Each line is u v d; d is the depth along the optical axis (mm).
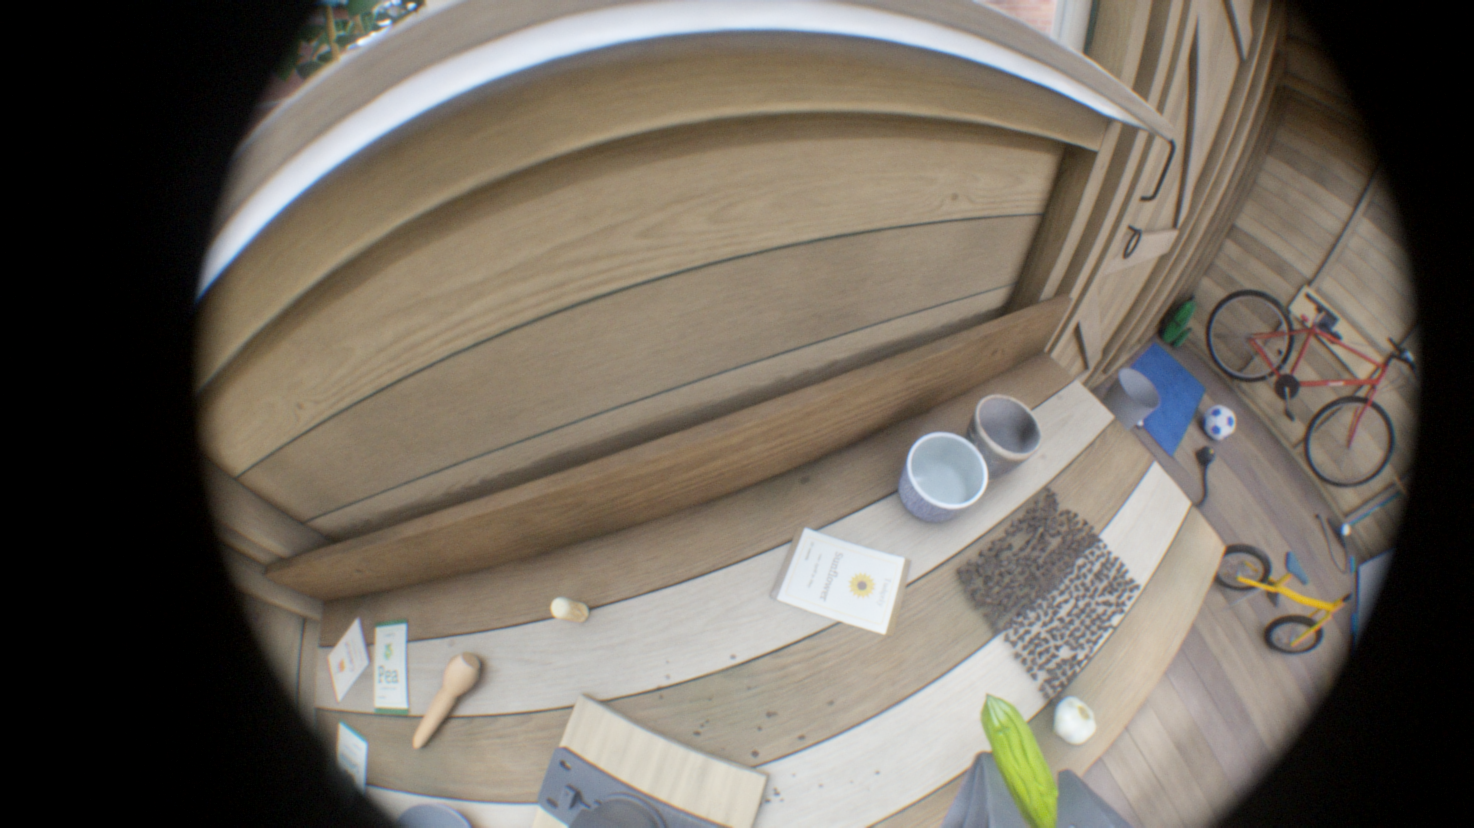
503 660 204
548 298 205
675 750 172
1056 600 263
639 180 185
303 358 96
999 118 203
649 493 304
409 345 158
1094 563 275
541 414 264
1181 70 210
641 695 213
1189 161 455
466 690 158
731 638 261
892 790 155
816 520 349
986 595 272
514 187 146
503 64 64
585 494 263
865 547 327
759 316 308
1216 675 448
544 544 289
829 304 336
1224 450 1158
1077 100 199
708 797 144
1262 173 855
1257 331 1231
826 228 273
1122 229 429
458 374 196
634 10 59
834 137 218
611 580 290
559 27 53
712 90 132
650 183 189
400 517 234
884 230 300
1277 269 977
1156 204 546
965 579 288
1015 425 359
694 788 149
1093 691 185
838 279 318
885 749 185
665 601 282
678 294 256
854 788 160
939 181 283
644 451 274
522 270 182
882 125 224
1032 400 460
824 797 154
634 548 318
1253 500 899
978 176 295
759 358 345
